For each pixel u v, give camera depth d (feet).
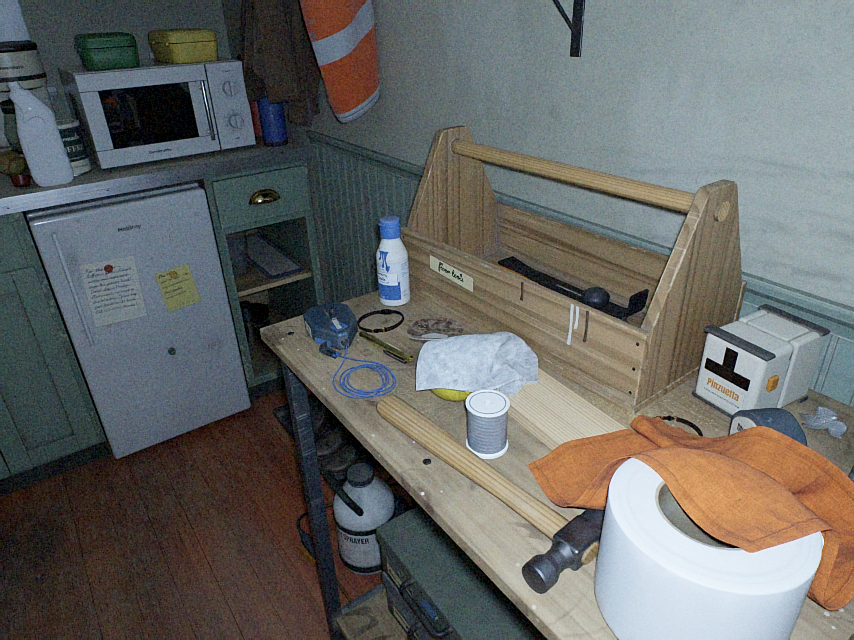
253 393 7.368
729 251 2.470
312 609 4.846
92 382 5.863
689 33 2.669
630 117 3.043
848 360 2.527
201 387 6.566
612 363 2.468
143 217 5.576
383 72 4.752
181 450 6.624
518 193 3.892
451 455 2.187
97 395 5.938
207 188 5.943
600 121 3.200
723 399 2.420
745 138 2.606
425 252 3.318
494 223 3.828
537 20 3.342
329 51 4.389
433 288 3.367
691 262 2.304
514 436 2.374
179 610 4.877
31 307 5.370
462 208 3.614
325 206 6.414
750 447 1.991
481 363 2.490
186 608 4.891
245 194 6.123
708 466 1.677
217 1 7.091
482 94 3.890
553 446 2.279
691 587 1.362
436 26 4.060
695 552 1.419
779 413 2.054
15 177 5.070
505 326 2.956
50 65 6.397
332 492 5.987
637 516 1.523
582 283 3.426
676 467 1.671
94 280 5.530
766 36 2.418
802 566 1.384
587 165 3.361
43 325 5.482
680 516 1.727
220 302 6.329
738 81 2.559
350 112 4.715
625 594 1.524
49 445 5.912
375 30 4.599
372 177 5.389
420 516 4.038
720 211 2.265
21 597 5.032
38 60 5.582
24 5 6.094
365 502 4.826
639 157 3.070
